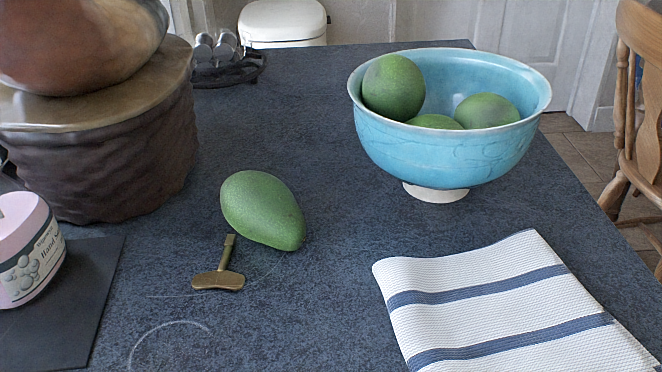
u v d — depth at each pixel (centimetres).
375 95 45.9
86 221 48.1
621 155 142.3
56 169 44.6
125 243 46.5
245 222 43.1
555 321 36.5
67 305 40.3
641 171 133.2
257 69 72.5
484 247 43.6
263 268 43.5
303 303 40.3
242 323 38.9
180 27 163.7
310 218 48.7
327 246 45.5
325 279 42.3
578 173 214.6
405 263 39.7
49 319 39.3
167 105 46.2
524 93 48.6
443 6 224.0
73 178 45.1
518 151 43.2
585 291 38.1
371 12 204.7
